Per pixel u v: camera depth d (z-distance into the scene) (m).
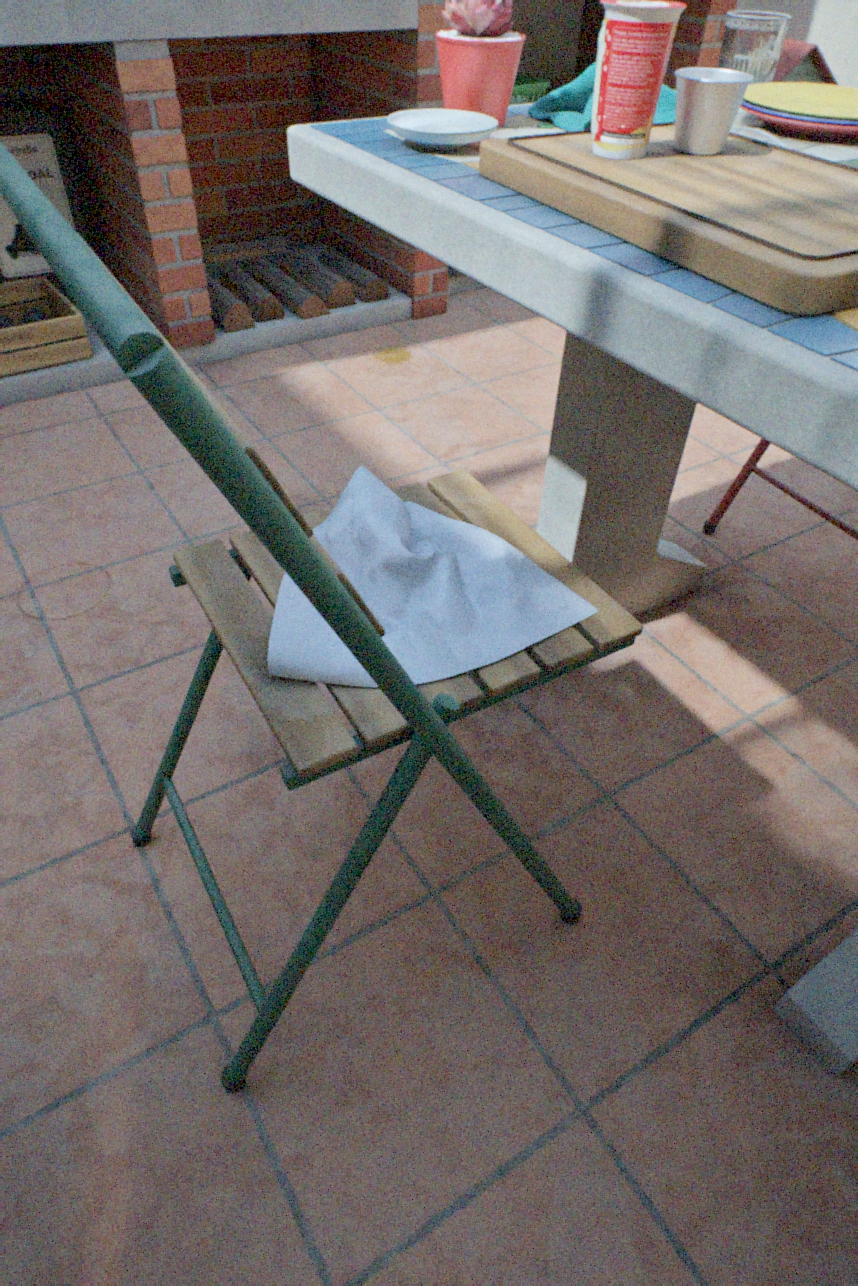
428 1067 0.884
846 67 2.954
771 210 0.625
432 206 0.750
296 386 2.079
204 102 2.306
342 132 0.909
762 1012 0.939
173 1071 0.874
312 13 1.799
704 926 1.015
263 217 2.588
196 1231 0.771
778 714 1.285
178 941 0.981
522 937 0.998
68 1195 0.789
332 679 0.676
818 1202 0.803
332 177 0.887
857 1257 0.771
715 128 0.733
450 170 0.800
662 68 0.690
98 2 1.591
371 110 2.224
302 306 2.223
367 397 2.046
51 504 1.656
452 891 1.041
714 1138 0.842
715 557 1.588
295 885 1.041
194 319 2.070
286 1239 0.768
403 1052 0.895
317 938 0.744
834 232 0.588
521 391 2.095
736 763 1.209
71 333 1.961
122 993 0.933
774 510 1.718
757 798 1.163
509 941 0.993
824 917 1.029
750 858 1.090
